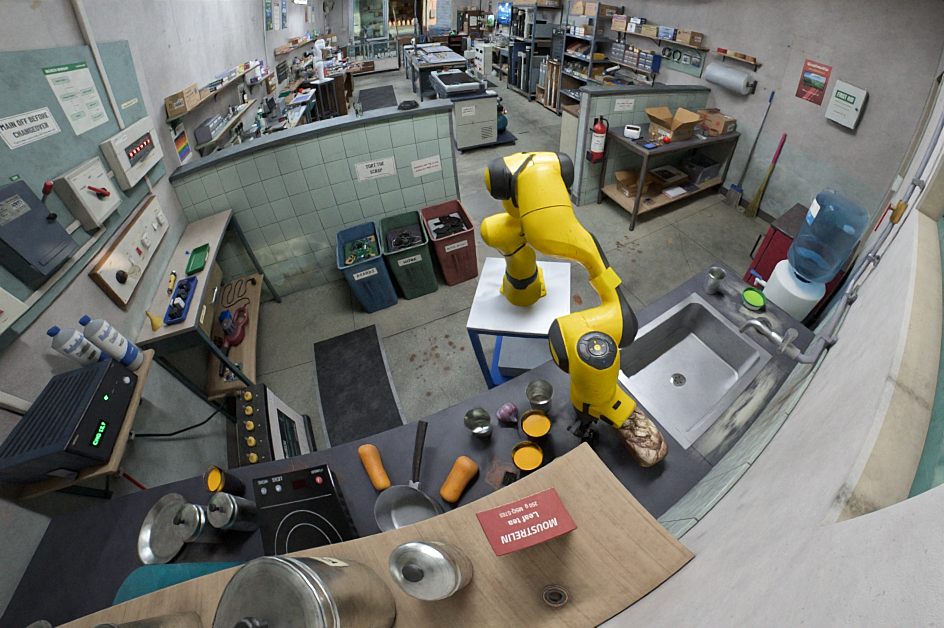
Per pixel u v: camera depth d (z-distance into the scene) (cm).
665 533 24.0
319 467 36.0
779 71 279.1
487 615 11.3
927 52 164.1
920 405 19.4
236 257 113.8
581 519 25.1
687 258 264.8
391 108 166.8
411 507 41.3
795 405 53.8
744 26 292.5
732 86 300.6
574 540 22.6
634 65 417.0
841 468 17.3
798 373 75.8
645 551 21.8
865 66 212.5
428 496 43.4
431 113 178.1
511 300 113.6
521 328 105.4
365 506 36.3
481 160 361.7
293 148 126.4
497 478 54.9
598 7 388.8
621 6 418.4
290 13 296.4
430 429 61.3
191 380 43.9
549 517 17.6
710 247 281.8
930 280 38.4
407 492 43.9
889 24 182.8
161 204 53.8
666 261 258.3
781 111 289.6
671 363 108.4
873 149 226.2
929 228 55.9
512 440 64.7
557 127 485.2
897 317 33.6
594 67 463.1
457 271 198.0
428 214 202.0
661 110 293.4
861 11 198.2
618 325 58.5
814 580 6.5
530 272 108.6
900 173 200.4
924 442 15.5
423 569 11.5
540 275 127.9
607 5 401.5
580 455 32.7
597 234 276.5
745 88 297.7
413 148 180.8
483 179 326.3
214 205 94.1
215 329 79.8
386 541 15.6
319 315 149.6
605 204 319.0
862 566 5.0
